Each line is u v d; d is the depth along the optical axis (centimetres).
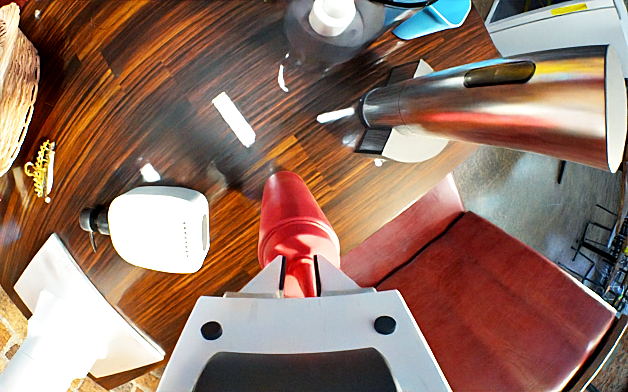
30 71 13.3
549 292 36.9
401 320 5.9
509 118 9.0
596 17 34.7
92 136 22.2
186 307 31.6
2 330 16.0
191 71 23.4
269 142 27.7
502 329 39.4
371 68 27.3
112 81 21.0
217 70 24.0
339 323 6.0
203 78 23.9
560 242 185.2
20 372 9.4
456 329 47.1
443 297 56.5
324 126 28.4
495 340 38.9
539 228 162.3
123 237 22.8
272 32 23.9
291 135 27.9
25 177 19.8
